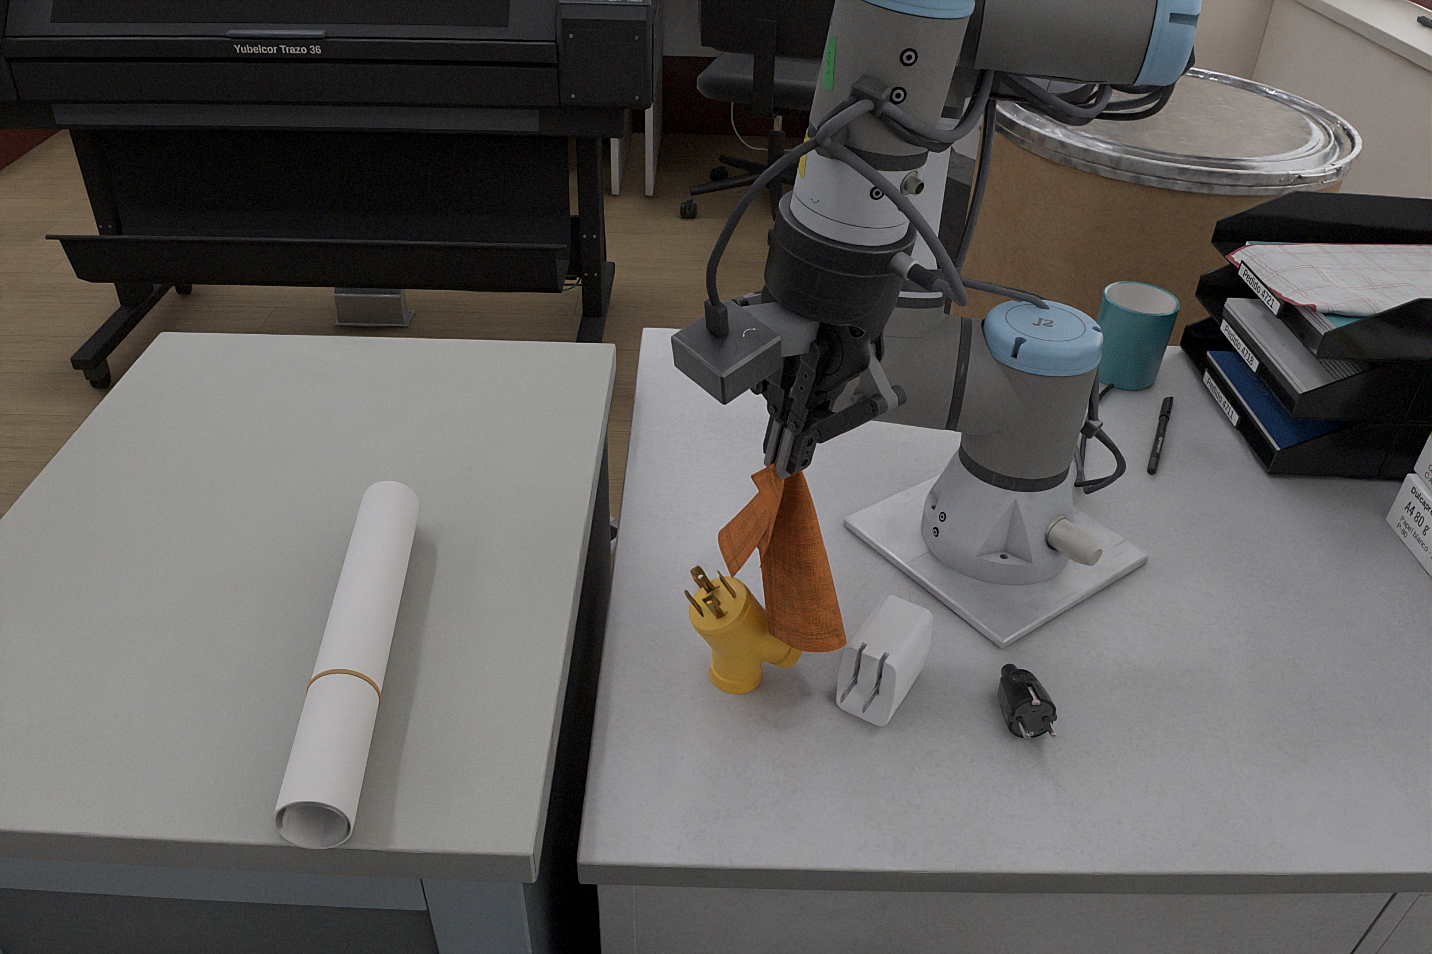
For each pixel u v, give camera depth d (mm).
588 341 2618
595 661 1091
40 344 2759
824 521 951
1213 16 2751
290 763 610
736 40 3099
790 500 698
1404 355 944
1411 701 791
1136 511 976
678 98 4147
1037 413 801
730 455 1029
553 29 2139
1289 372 1037
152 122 2255
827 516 957
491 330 2879
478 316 2941
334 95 2196
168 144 2472
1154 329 1105
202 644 736
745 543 705
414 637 749
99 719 678
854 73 497
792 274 562
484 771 657
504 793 645
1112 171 1482
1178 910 713
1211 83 1795
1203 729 766
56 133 4104
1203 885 676
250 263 2357
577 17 2097
